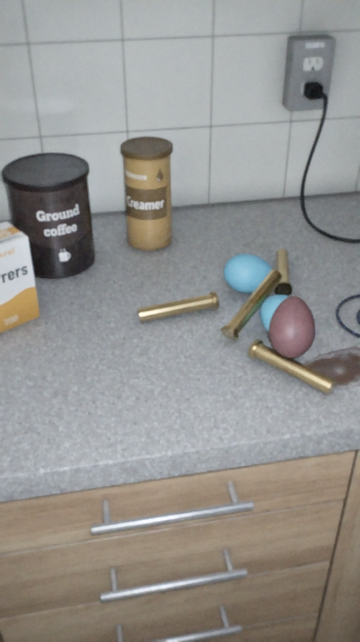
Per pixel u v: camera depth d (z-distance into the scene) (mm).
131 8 1013
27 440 731
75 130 1107
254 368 835
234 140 1172
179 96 1107
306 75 1092
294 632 1082
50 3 988
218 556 914
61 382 813
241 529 888
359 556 984
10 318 897
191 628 1012
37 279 1014
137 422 754
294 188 1252
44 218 953
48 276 1011
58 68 1044
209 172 1200
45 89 1059
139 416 763
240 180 1220
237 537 897
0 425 750
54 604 906
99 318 927
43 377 820
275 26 1070
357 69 1139
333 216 1196
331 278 1017
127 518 828
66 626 943
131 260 1063
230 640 1057
